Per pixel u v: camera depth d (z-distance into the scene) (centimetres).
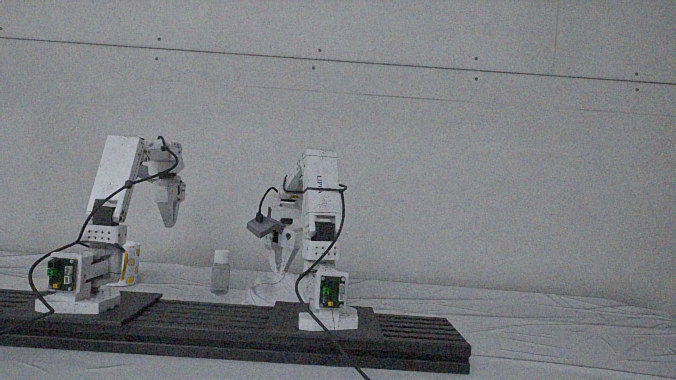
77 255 62.6
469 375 64.1
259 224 83.1
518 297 113.1
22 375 54.2
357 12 120.0
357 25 120.0
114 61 121.3
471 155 119.9
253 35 120.5
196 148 121.2
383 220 120.6
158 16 120.9
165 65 121.0
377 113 120.2
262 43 120.5
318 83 120.4
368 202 120.6
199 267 118.2
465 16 119.5
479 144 119.8
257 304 82.1
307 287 71.6
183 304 74.4
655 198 119.2
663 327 97.1
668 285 119.5
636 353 79.0
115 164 73.4
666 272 119.4
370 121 120.3
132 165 73.3
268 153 120.9
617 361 74.2
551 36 119.1
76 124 121.7
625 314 106.5
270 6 120.3
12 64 121.8
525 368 68.3
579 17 118.9
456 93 119.8
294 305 75.6
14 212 122.3
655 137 119.0
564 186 119.6
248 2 120.4
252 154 121.0
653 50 118.7
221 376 57.9
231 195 121.2
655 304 119.6
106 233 70.1
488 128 119.7
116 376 55.7
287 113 120.6
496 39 119.4
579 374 67.5
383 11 119.8
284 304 75.7
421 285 116.5
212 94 120.9
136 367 58.7
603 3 118.8
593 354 76.9
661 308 119.6
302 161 75.6
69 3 121.3
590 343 82.8
